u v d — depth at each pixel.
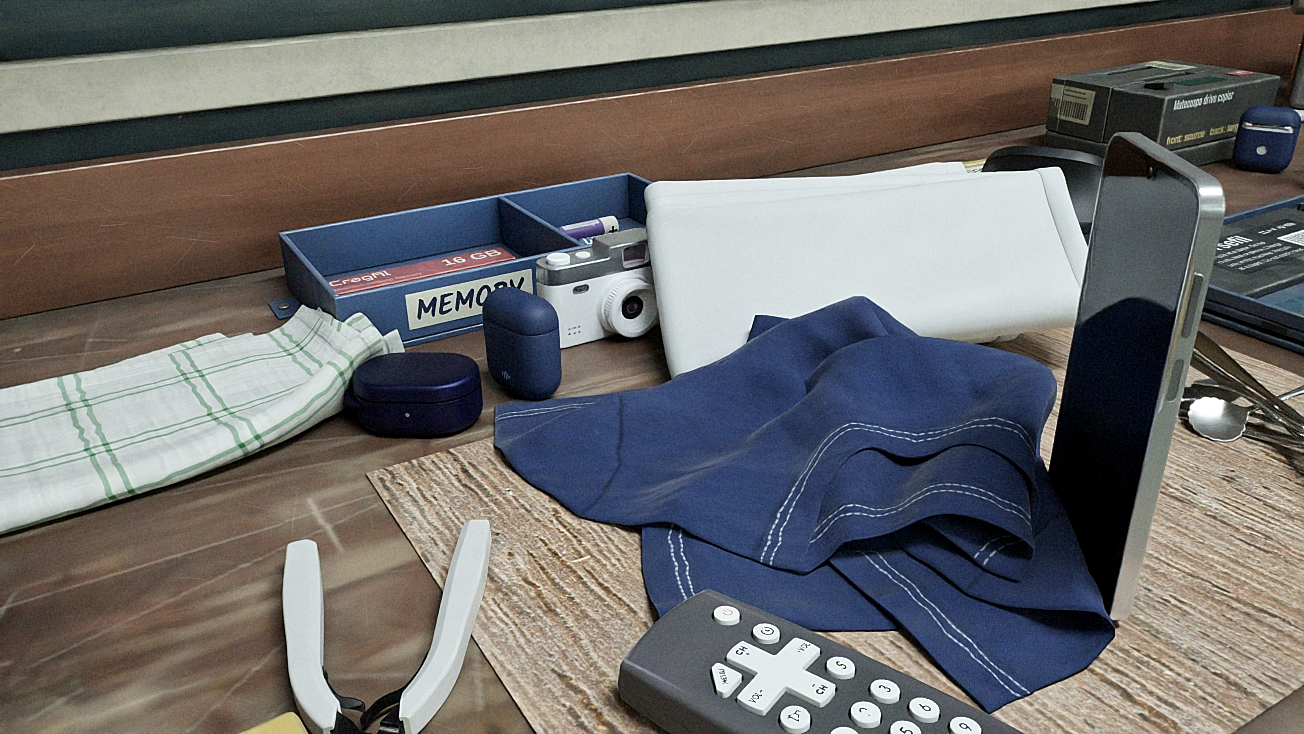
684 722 0.313
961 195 0.565
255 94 0.680
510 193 0.752
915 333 0.518
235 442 0.472
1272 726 0.327
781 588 0.389
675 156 0.870
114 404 0.524
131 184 0.661
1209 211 0.299
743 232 0.568
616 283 0.595
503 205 0.740
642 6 0.817
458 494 0.456
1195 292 0.308
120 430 0.499
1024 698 0.339
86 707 0.344
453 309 0.609
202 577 0.407
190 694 0.349
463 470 0.475
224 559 0.418
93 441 0.490
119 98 0.640
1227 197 0.847
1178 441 0.488
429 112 0.770
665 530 0.419
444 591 0.379
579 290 0.593
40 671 0.360
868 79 0.949
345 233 0.698
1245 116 0.901
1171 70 0.978
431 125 0.750
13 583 0.406
